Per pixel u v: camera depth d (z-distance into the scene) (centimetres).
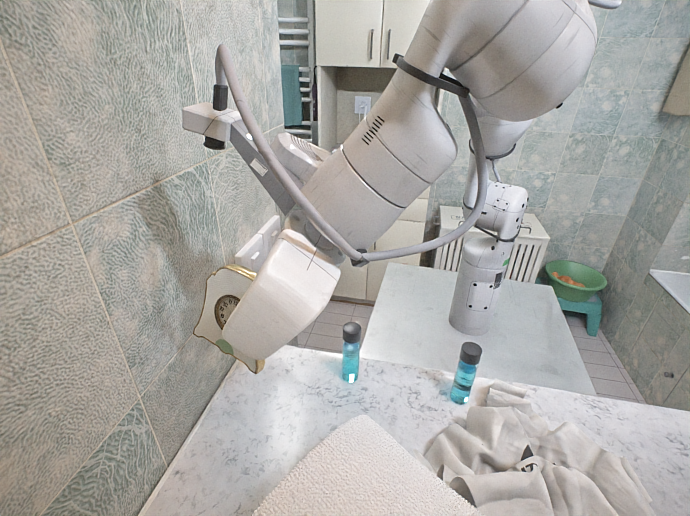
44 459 28.6
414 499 31.4
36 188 25.5
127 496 38.6
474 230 179.2
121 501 37.8
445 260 192.5
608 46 161.3
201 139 44.2
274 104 64.6
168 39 36.6
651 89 165.7
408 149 23.2
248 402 53.7
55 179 26.9
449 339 78.1
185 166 41.7
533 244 177.8
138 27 32.7
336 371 59.2
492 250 68.4
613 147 180.0
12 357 25.3
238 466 45.4
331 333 198.7
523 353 74.9
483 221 67.5
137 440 39.1
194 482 43.6
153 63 35.0
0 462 25.3
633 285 181.5
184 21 38.7
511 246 69.7
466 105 26.3
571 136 181.4
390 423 51.1
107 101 30.4
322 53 153.6
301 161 29.3
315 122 175.0
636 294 178.4
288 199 28.9
